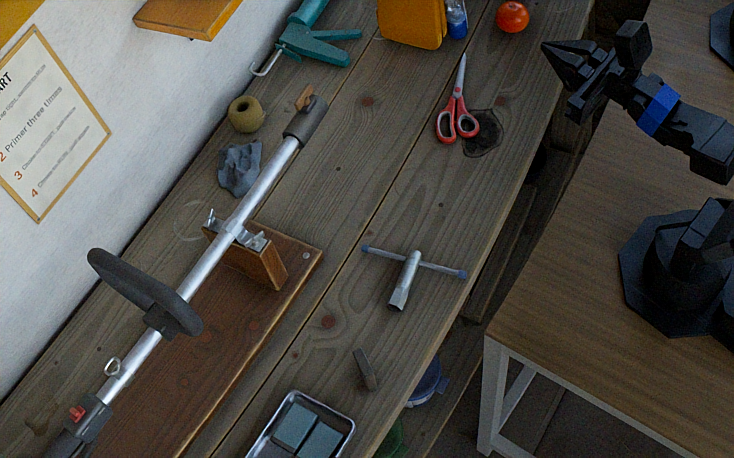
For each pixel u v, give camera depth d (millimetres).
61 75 1066
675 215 701
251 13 1312
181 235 1215
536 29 1019
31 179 1093
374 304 926
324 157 1139
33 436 1116
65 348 1200
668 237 693
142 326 1139
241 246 969
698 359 639
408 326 875
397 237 968
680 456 1002
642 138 856
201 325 833
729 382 593
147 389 1033
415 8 1095
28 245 1137
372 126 1117
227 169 1218
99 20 1083
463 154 979
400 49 1179
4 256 1113
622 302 753
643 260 756
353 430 815
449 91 1062
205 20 1010
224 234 968
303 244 1036
